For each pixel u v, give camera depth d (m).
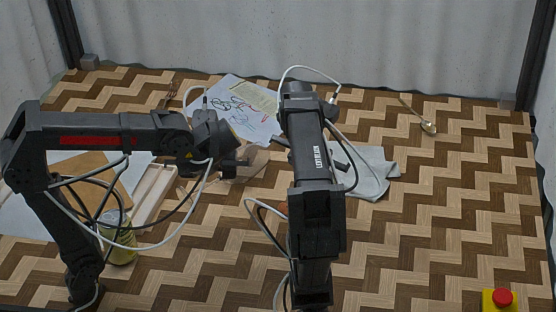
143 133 1.170
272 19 1.838
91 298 1.331
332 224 1.020
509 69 1.878
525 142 1.797
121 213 1.339
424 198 1.623
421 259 1.481
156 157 1.694
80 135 1.117
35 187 1.112
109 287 1.391
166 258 1.454
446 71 1.901
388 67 1.919
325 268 1.144
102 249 1.465
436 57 1.861
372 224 1.553
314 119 1.134
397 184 1.656
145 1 1.847
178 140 1.197
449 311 1.381
